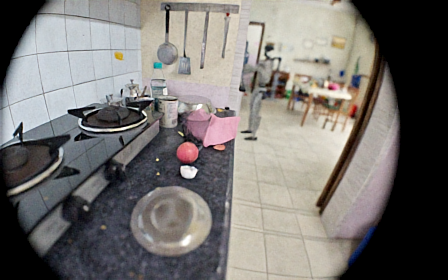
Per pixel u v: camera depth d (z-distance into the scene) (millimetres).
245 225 1297
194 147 454
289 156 2272
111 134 407
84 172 279
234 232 1238
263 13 4742
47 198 219
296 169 2011
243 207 1458
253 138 2606
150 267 232
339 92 2953
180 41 857
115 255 241
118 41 720
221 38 814
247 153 2267
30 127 416
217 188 393
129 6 736
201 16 791
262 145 2499
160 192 359
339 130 3329
